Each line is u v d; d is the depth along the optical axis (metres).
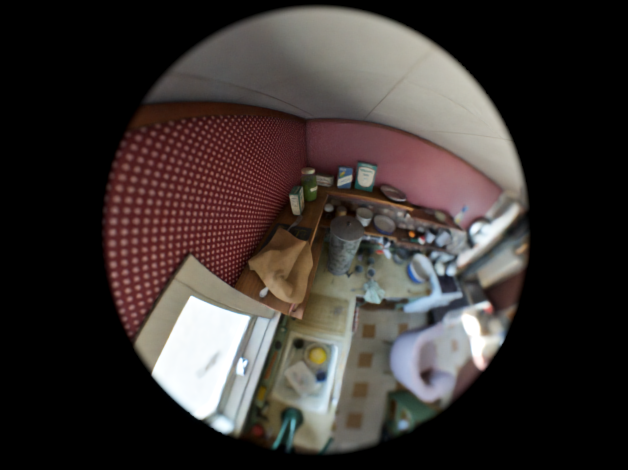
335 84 0.139
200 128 0.110
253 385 0.239
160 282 0.080
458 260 0.981
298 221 0.510
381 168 0.709
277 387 0.367
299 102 0.257
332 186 0.779
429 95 0.072
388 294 0.896
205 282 0.181
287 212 0.568
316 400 0.332
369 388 0.610
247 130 0.236
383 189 0.718
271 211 0.497
